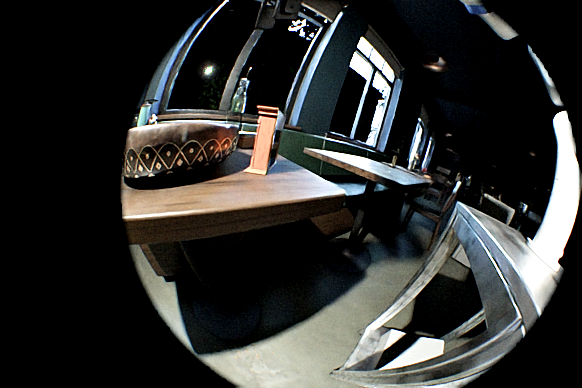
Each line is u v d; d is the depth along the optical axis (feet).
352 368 0.686
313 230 3.172
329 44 2.646
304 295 2.118
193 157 0.306
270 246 2.358
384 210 6.279
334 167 4.452
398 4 1.922
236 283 1.641
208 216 0.265
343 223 4.048
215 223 0.288
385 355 0.765
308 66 3.081
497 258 0.267
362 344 1.097
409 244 4.841
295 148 3.257
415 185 1.956
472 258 0.441
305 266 2.854
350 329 1.620
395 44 4.357
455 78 5.988
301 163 3.500
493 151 14.106
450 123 14.622
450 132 10.312
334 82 3.526
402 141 10.204
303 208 0.557
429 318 1.862
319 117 3.777
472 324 0.711
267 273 2.270
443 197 10.366
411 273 3.347
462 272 3.444
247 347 0.665
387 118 7.011
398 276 3.184
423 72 7.269
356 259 3.431
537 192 9.885
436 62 3.148
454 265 3.840
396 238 5.081
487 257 0.335
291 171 0.850
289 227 2.587
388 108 6.898
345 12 2.053
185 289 0.763
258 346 0.785
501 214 2.949
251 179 0.554
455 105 8.417
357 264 3.289
